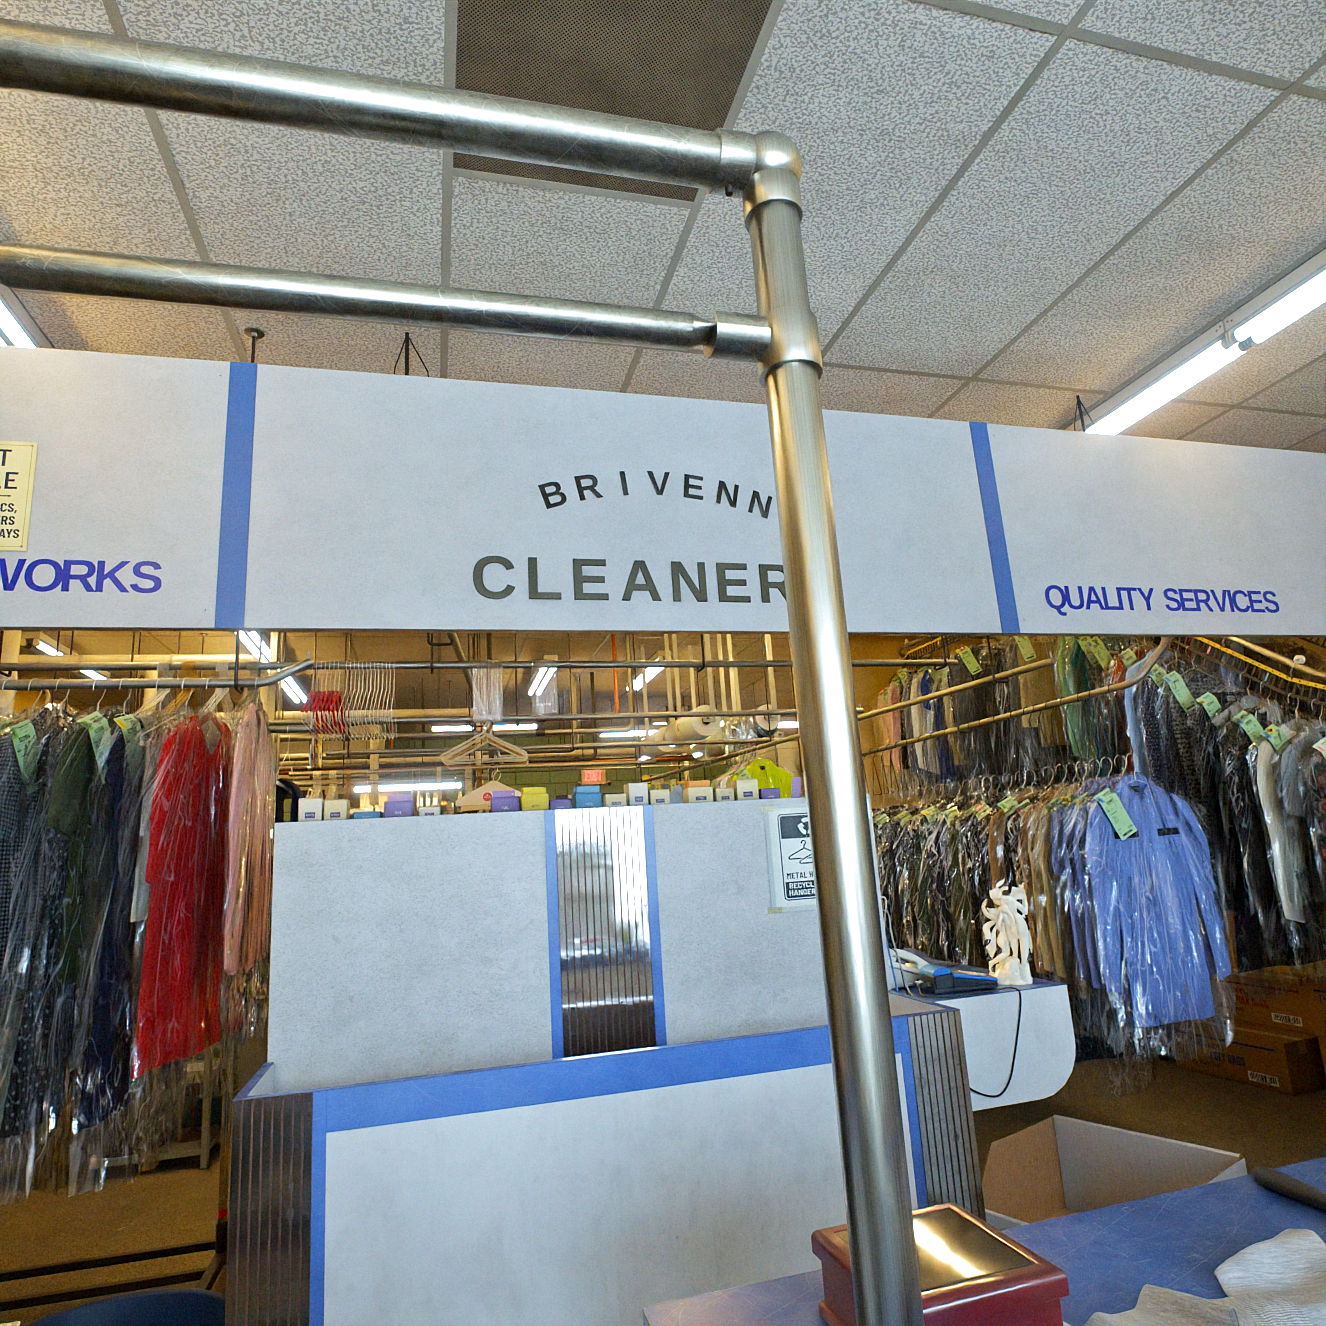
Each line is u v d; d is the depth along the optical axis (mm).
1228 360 2790
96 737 2078
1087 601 2823
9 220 1996
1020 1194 2731
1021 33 1692
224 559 2145
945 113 1875
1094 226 2262
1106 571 2875
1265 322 2584
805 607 546
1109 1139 2746
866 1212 469
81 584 2048
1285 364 3023
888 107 1850
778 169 613
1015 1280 584
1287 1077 3818
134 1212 3315
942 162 2014
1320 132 1981
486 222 2116
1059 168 2052
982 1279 586
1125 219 2242
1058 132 1944
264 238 2116
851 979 495
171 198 1969
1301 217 2268
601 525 2435
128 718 2099
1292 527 3156
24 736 2029
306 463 2257
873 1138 475
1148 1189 2636
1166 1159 2601
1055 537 2851
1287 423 3490
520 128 573
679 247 2247
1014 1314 581
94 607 2044
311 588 2187
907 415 3235
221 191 1959
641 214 2123
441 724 9465
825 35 1673
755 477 2603
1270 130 1969
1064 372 2992
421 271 2276
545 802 2116
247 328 2456
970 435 2857
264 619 2139
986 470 2837
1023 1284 583
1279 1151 3189
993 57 1743
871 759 6305
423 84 559
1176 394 2996
